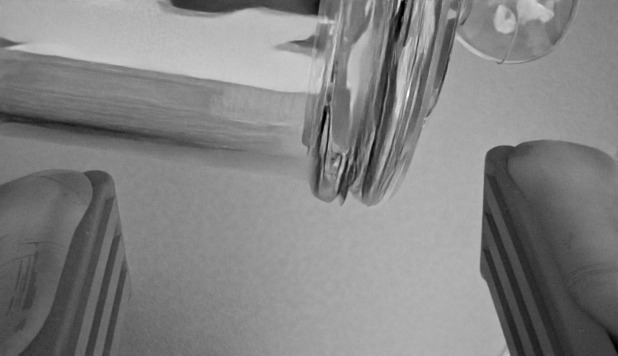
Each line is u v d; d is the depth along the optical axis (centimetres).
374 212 23.1
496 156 10.4
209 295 23.4
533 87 22.7
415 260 23.3
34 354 8.2
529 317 9.2
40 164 22.9
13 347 8.1
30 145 22.9
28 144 22.9
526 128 22.8
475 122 22.8
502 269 10.0
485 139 22.9
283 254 23.3
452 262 23.3
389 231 23.2
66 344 8.5
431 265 23.3
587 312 8.2
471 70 22.6
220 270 23.3
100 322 9.5
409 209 23.1
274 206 23.1
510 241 9.5
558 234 9.1
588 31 22.5
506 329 10.0
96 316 9.6
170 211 23.1
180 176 23.0
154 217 23.1
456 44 22.5
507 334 9.9
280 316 23.5
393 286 23.4
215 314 23.5
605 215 9.4
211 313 23.5
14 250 9.3
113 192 10.5
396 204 23.1
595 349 7.9
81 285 9.1
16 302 8.6
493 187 10.3
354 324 23.6
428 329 23.6
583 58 22.6
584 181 9.7
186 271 23.4
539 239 9.2
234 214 23.1
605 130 22.8
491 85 22.7
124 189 23.0
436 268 23.4
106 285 10.0
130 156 22.9
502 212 9.9
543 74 22.6
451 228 23.2
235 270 23.3
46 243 9.3
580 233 9.0
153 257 23.3
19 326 8.3
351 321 23.5
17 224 9.6
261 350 23.7
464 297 23.5
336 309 23.5
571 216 9.3
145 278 23.4
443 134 22.9
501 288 10.3
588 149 10.4
